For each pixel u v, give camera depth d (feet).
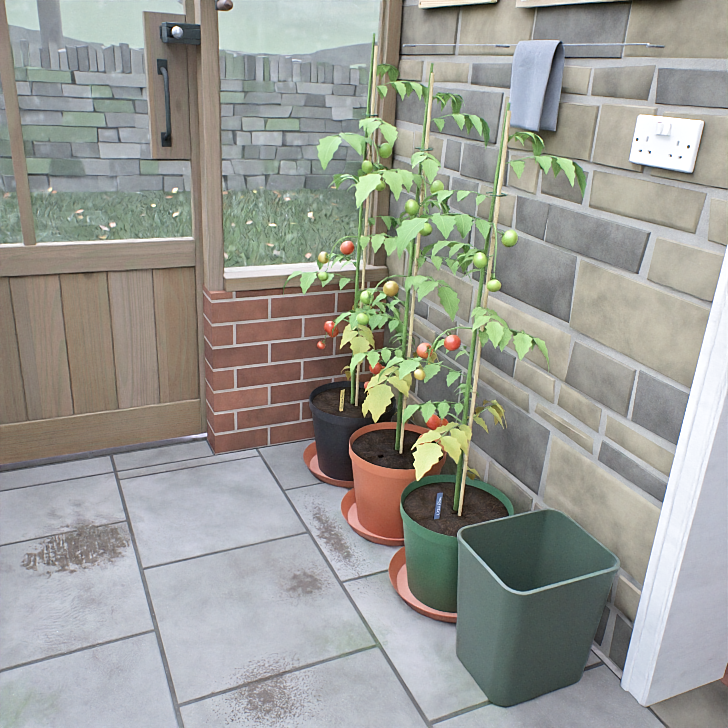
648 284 4.643
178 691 4.928
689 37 4.175
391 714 4.838
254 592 5.857
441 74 6.530
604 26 4.722
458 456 5.045
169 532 6.527
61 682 4.954
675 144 4.256
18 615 5.508
